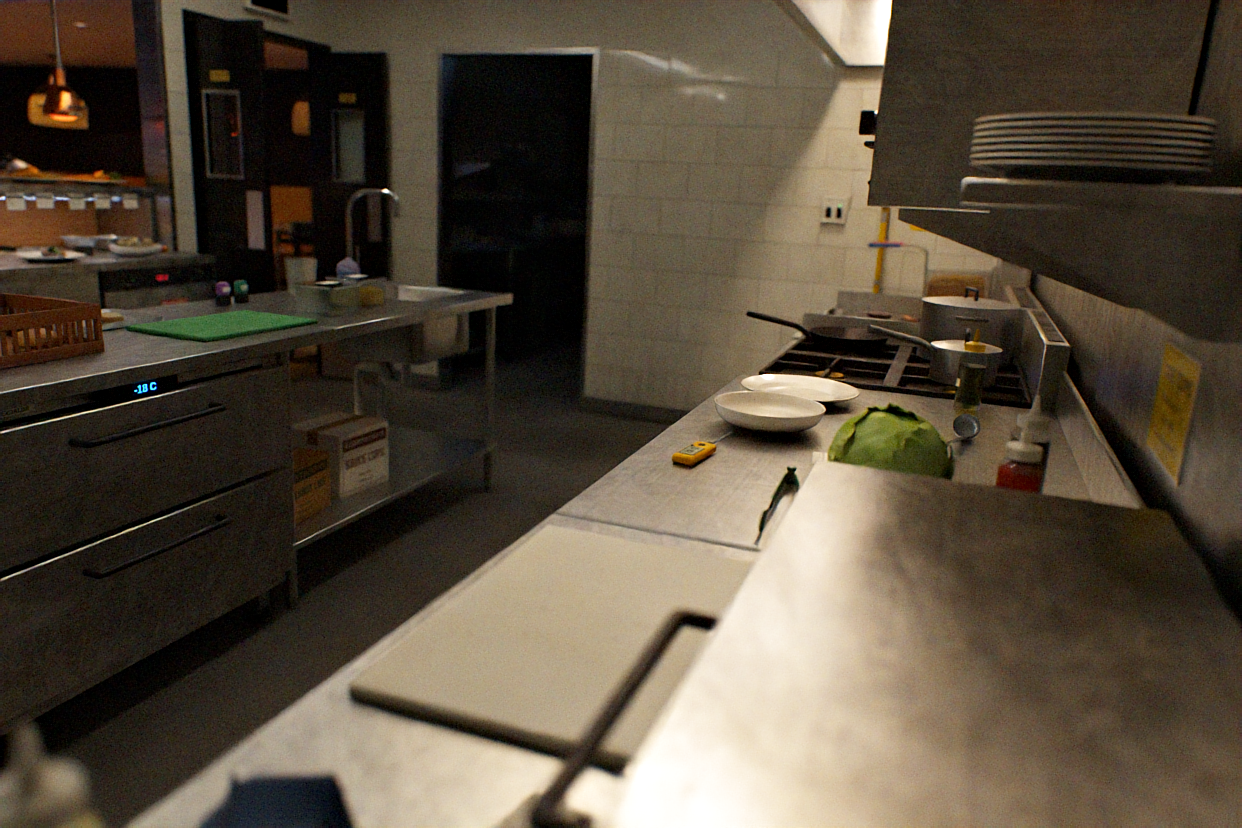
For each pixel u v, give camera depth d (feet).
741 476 5.063
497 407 18.408
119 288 13.691
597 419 17.873
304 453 10.183
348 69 18.377
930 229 5.090
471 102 24.131
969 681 2.098
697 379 17.417
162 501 7.473
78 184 14.952
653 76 16.503
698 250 16.878
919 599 2.516
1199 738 1.922
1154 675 2.172
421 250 19.010
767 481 4.999
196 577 7.937
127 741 7.217
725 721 1.887
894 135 4.913
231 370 8.173
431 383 19.588
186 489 7.696
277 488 8.763
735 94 16.049
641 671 2.186
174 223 15.610
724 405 6.347
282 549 8.951
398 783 2.361
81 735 7.266
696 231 16.817
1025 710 1.990
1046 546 2.962
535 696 2.707
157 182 15.476
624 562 3.706
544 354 24.374
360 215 19.002
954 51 4.726
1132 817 1.659
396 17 18.091
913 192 4.938
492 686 2.749
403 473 11.720
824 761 1.772
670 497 4.656
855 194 15.678
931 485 3.537
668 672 2.880
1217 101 3.989
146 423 7.218
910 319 11.784
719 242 16.705
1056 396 7.098
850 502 3.289
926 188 4.911
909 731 1.887
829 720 1.911
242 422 8.206
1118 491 4.284
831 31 14.090
